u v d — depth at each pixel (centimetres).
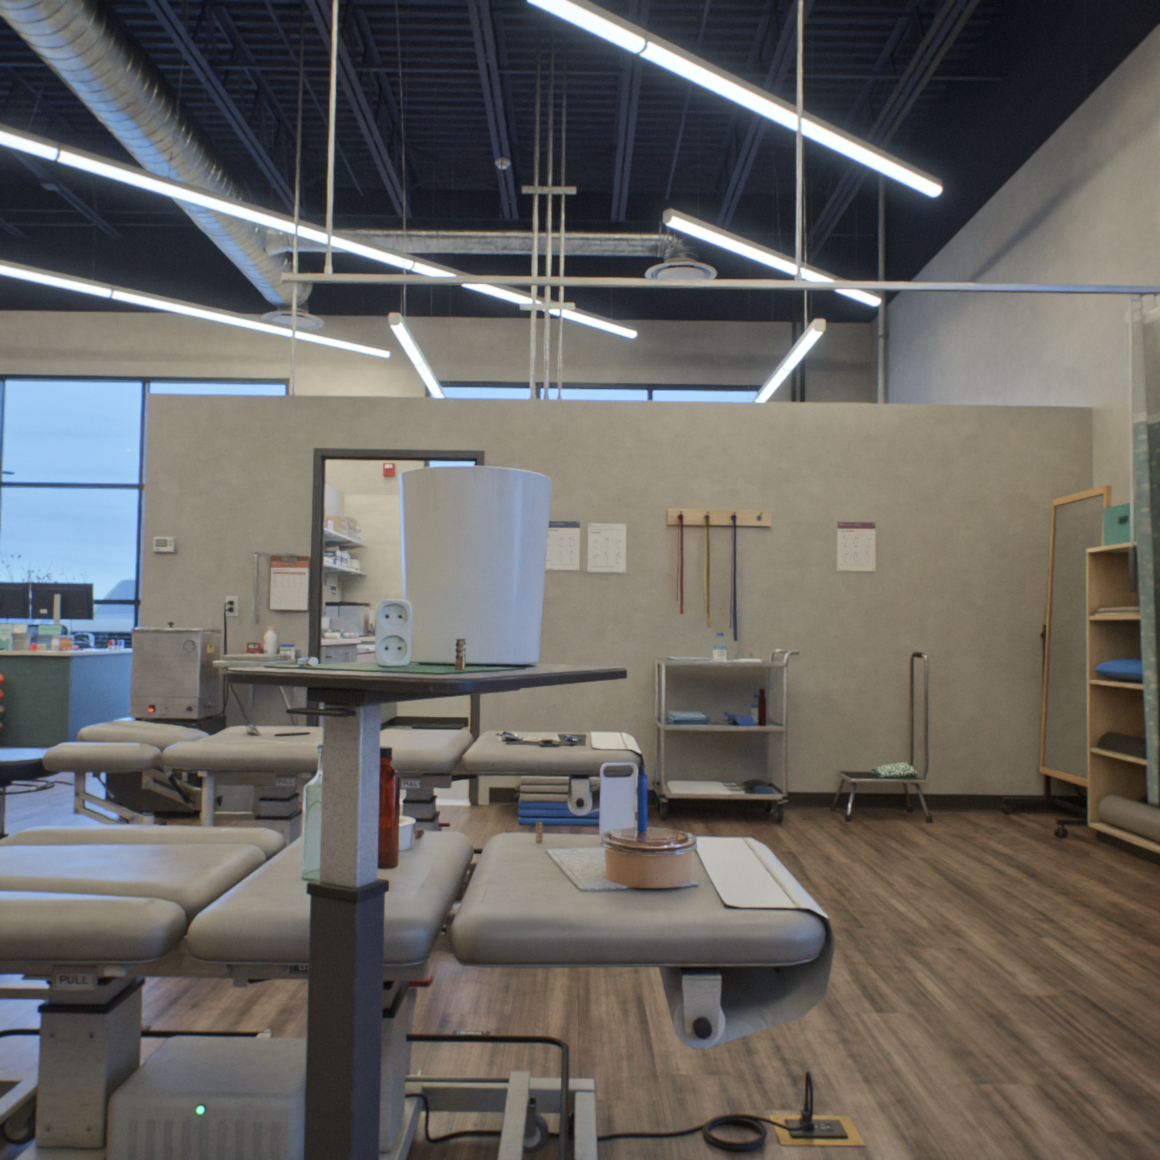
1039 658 593.5
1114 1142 207.1
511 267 1064.5
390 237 815.3
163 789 391.1
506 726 591.7
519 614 158.6
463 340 1061.3
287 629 594.0
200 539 596.2
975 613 594.6
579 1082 209.4
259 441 598.7
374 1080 133.1
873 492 597.6
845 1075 236.6
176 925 158.4
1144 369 421.9
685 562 595.8
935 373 865.5
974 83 788.1
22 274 786.0
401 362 1060.3
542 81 850.7
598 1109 218.1
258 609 591.7
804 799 589.7
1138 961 322.6
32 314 1062.2
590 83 852.8
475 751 334.7
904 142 953.5
